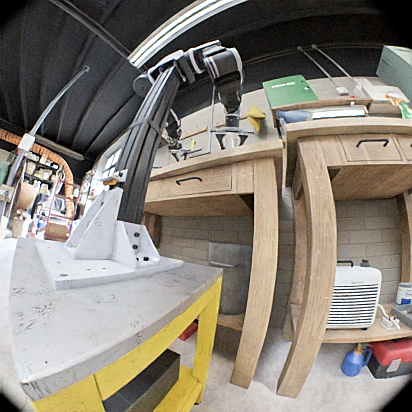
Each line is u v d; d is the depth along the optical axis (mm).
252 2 483
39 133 2380
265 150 366
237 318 411
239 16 691
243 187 416
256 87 1044
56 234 1230
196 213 867
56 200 2141
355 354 143
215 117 1226
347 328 205
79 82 1442
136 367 52
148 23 788
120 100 2091
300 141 345
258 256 338
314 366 219
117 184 230
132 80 1685
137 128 261
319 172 299
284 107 662
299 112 524
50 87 1273
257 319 285
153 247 228
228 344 452
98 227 173
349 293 231
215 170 491
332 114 524
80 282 90
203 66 339
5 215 666
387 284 270
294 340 238
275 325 555
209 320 231
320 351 282
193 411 132
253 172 406
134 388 95
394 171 181
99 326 53
